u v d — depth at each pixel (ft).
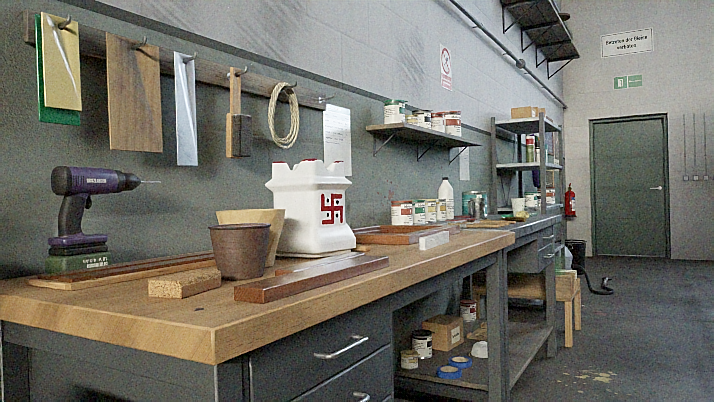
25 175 3.542
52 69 3.521
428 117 8.837
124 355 2.469
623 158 24.948
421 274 3.694
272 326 2.248
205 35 5.023
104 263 3.641
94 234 3.728
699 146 22.773
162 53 4.503
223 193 5.194
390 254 4.206
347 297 2.801
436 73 10.436
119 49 4.026
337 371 2.948
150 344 2.134
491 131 13.655
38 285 3.006
